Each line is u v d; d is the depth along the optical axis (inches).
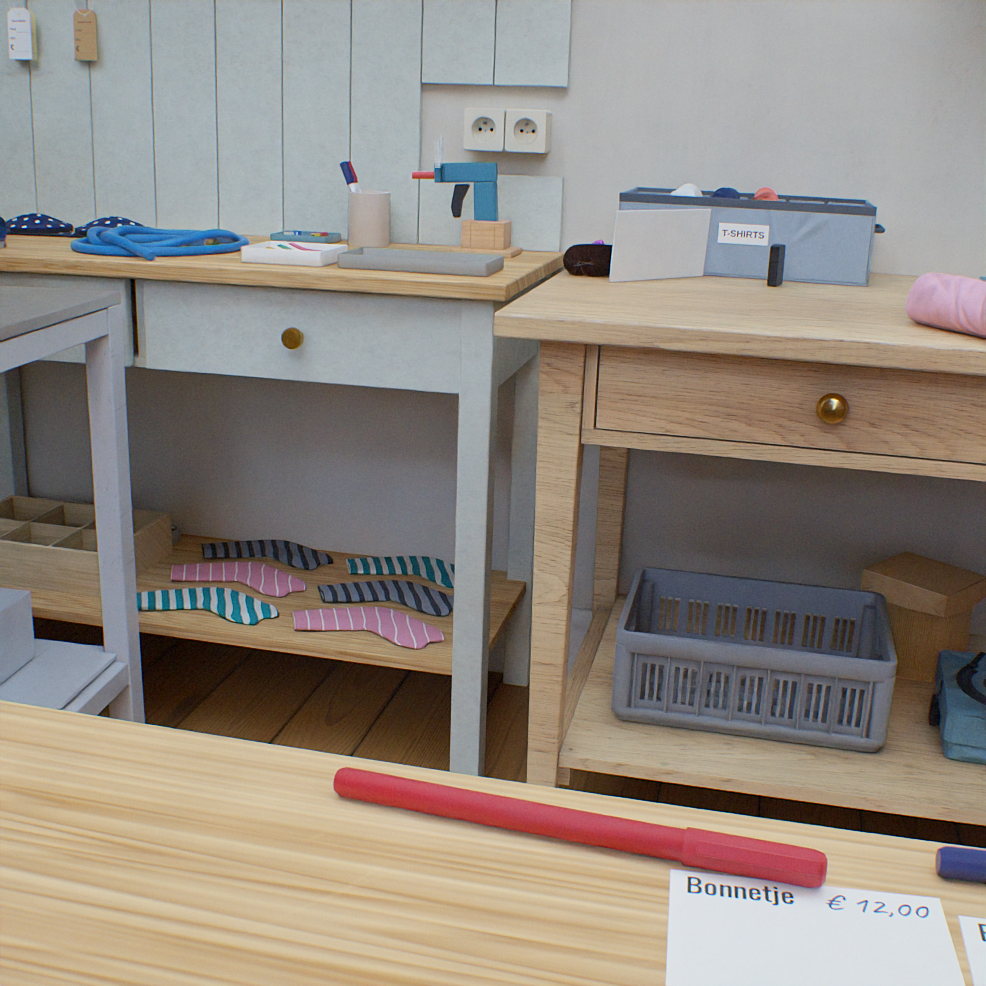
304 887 12.94
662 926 12.51
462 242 74.23
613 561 79.32
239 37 78.31
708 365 52.89
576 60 74.57
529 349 75.16
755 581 69.93
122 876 12.97
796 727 61.36
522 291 71.28
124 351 68.64
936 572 70.66
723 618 71.01
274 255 66.17
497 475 83.48
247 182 80.99
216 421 87.23
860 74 71.06
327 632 73.39
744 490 79.82
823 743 61.56
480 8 74.38
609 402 54.37
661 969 11.85
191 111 80.48
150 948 11.85
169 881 12.93
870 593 68.59
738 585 70.23
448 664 69.79
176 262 66.21
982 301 49.86
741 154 73.93
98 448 64.11
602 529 78.84
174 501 89.89
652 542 82.28
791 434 52.90
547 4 73.41
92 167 83.25
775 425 52.95
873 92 71.18
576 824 13.76
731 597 70.53
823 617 78.30
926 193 72.09
